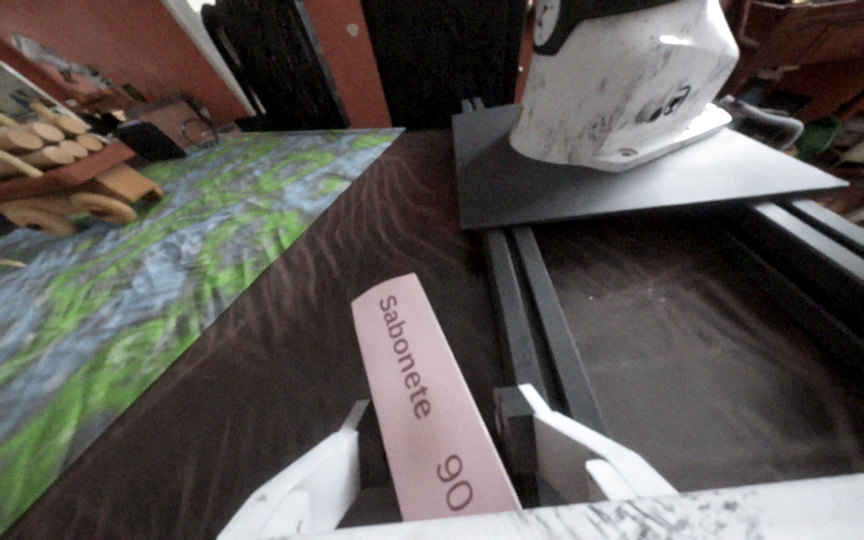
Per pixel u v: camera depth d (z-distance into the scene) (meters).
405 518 0.050
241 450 0.146
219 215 0.367
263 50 0.698
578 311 0.167
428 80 0.595
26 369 0.222
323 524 0.051
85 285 0.300
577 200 0.182
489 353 0.159
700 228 0.191
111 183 0.363
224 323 0.218
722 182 0.168
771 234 0.147
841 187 0.148
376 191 0.333
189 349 0.205
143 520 0.132
